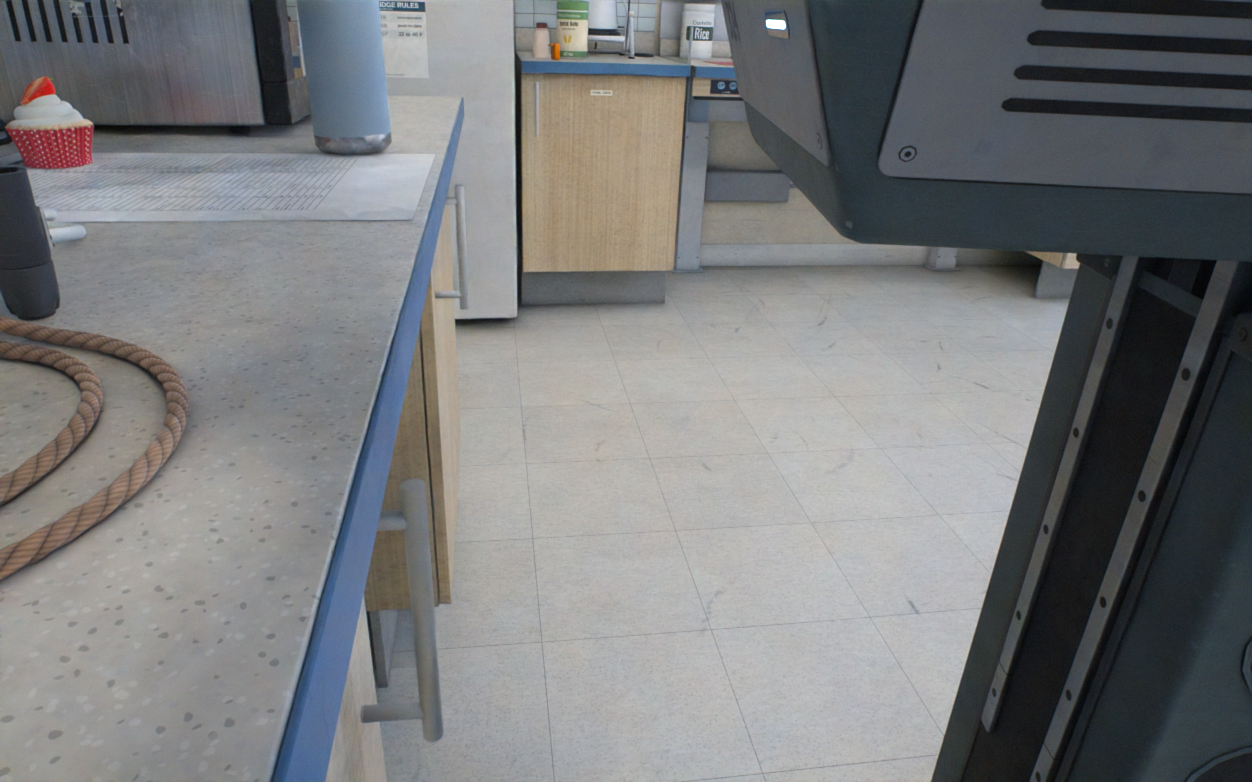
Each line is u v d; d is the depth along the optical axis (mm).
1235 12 183
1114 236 230
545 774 1159
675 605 1503
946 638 1443
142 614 209
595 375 2436
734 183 3328
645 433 2113
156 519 247
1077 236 230
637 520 1751
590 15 2764
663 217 2806
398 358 386
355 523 259
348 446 292
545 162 2672
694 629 1446
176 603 213
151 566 227
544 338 2693
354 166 787
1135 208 223
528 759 1181
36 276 384
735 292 3207
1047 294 3277
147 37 887
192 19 886
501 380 2381
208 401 321
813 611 1499
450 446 1341
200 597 216
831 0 188
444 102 1341
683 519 1760
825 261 3599
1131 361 371
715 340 2729
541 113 2605
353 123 817
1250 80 194
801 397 2344
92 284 446
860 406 2302
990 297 3269
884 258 3632
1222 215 223
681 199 3316
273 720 180
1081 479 408
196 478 269
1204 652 326
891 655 1400
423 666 426
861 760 1198
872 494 1877
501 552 1632
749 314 2977
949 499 1867
